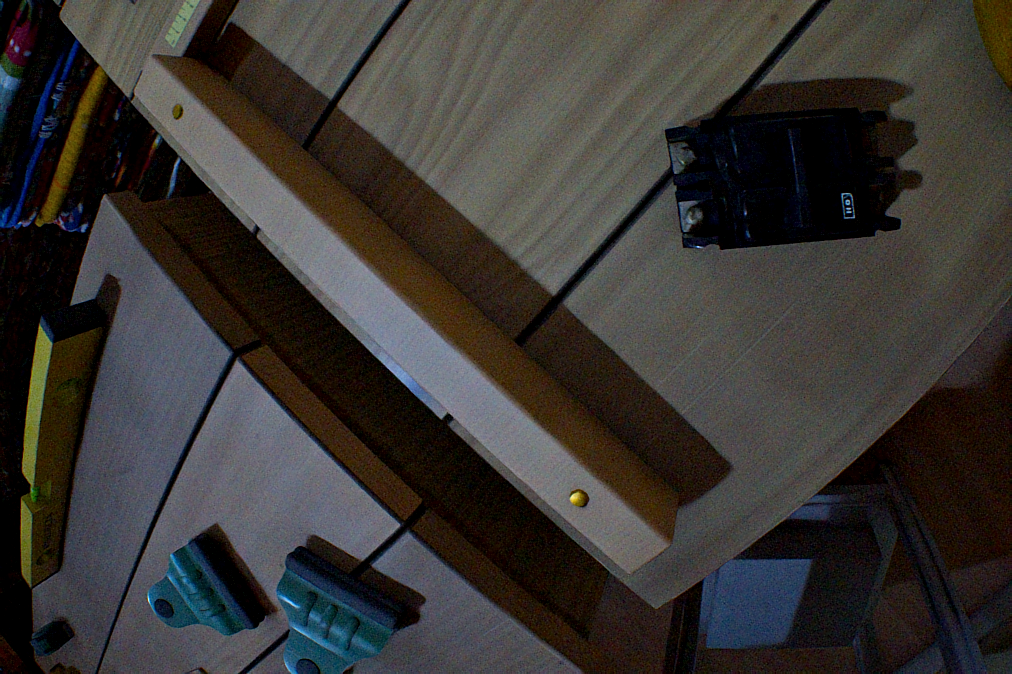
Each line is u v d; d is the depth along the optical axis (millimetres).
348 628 327
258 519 367
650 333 290
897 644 1069
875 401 257
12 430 1204
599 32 258
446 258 316
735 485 294
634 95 262
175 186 1013
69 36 597
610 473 274
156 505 412
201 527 396
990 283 219
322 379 393
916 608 1034
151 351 363
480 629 328
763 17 229
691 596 741
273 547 370
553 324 306
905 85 212
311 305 446
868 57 216
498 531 391
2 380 1075
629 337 294
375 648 324
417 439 411
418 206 314
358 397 404
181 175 1018
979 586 959
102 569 495
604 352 301
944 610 561
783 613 894
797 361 268
